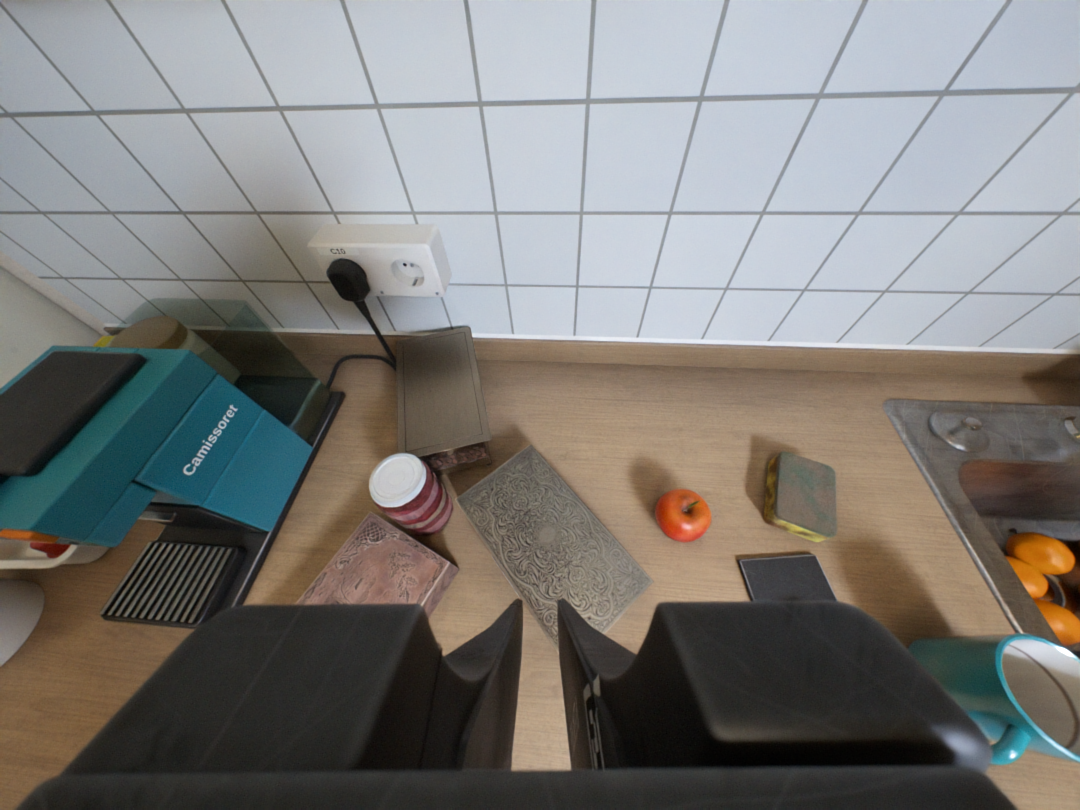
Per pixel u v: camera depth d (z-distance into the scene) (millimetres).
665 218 393
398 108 328
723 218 388
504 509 407
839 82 291
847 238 396
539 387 568
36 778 325
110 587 418
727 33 273
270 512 432
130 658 376
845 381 552
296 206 415
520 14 273
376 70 307
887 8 256
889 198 359
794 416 519
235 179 394
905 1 253
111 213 441
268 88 323
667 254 429
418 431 431
